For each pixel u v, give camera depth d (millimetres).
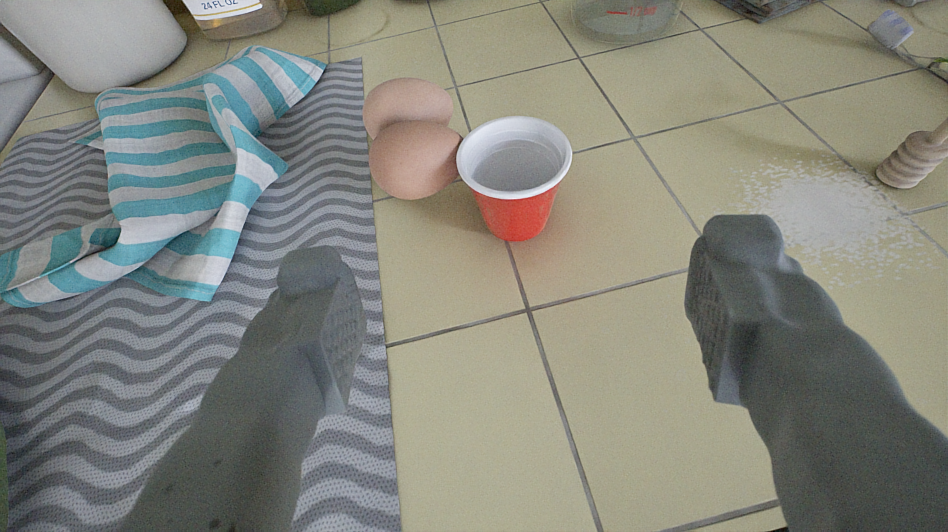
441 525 165
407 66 358
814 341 67
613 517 160
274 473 63
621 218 240
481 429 183
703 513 157
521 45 356
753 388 73
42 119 378
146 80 397
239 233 245
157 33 388
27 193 316
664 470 167
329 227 260
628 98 299
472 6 405
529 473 172
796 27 324
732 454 167
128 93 356
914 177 221
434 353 206
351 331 109
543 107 305
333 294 99
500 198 192
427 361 204
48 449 200
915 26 308
